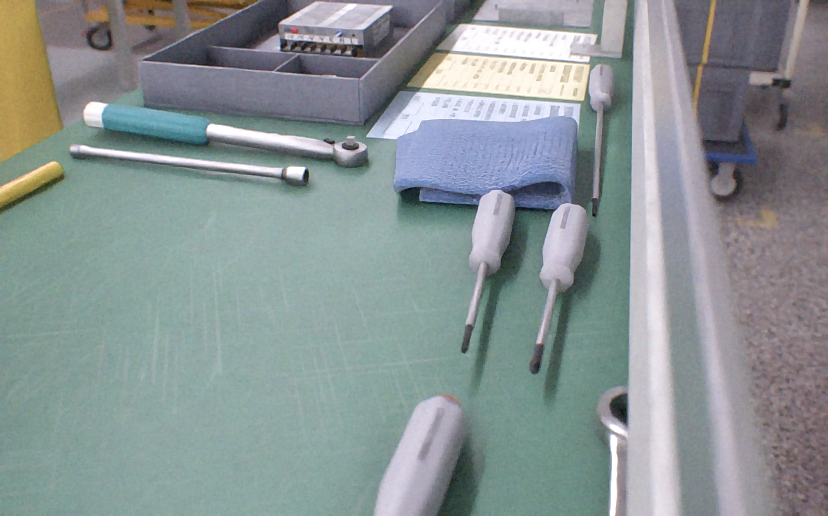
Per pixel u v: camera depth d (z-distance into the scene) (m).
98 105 0.769
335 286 0.543
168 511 0.367
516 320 0.511
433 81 0.955
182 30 3.242
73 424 0.417
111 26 2.816
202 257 0.574
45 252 0.575
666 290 0.219
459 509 0.372
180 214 0.633
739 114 2.436
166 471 0.389
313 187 0.683
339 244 0.595
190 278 0.548
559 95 0.918
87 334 0.488
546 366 0.469
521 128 0.755
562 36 1.162
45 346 0.476
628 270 0.570
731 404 0.125
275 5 1.153
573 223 0.574
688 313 0.169
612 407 0.427
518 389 0.450
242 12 1.053
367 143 0.776
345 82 0.799
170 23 3.722
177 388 0.445
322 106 0.815
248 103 0.831
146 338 0.486
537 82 0.961
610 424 0.405
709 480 0.123
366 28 1.009
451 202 0.654
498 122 0.769
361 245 0.595
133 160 0.714
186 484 0.382
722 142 2.491
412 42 0.977
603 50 1.073
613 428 0.403
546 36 1.160
